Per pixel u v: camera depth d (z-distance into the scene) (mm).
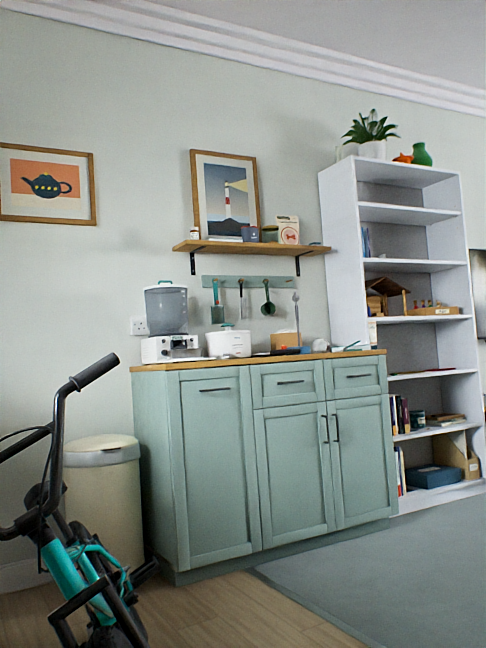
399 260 2882
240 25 2778
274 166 2913
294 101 3018
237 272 2744
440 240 3290
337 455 2371
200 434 2085
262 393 2231
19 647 1671
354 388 2451
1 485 2148
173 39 2672
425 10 2763
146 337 2486
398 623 1654
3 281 2222
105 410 2368
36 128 2342
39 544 867
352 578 2009
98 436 2147
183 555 2001
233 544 2107
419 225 3350
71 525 1601
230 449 2139
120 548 2025
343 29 2875
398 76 3317
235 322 2712
